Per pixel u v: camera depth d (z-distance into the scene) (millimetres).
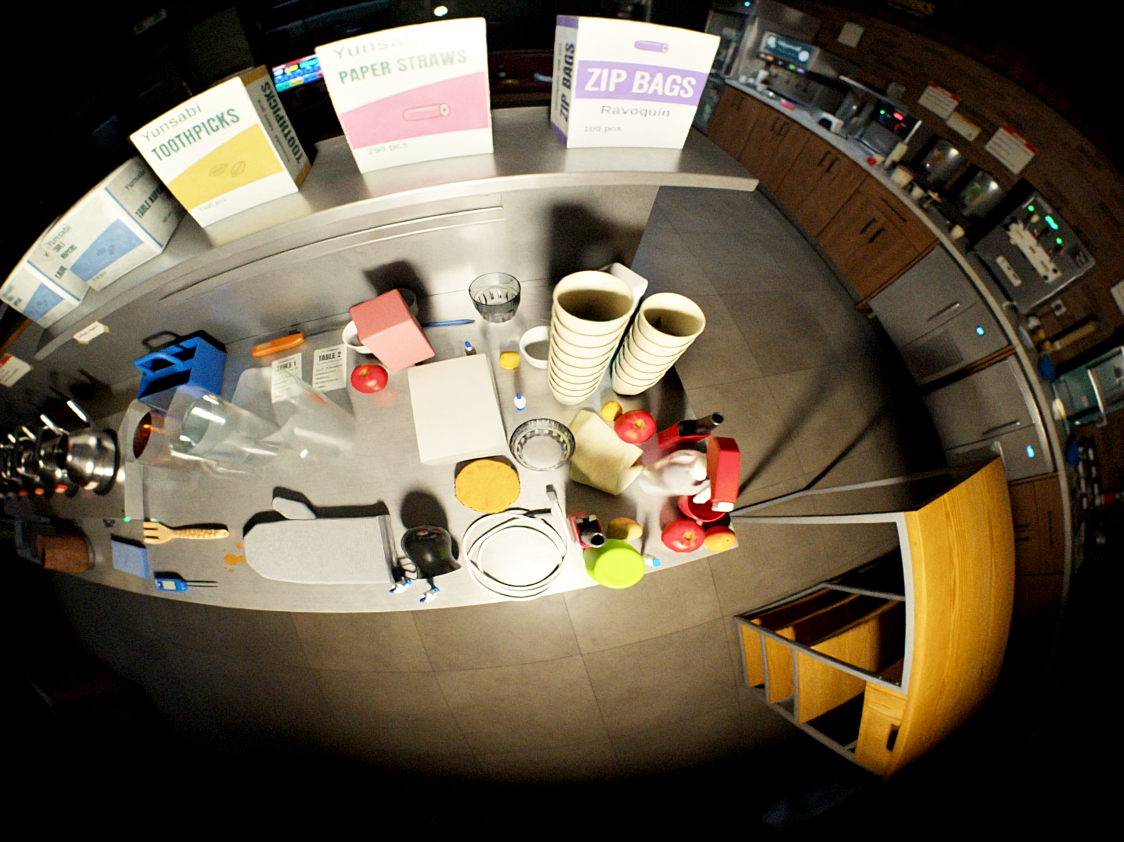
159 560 432
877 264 1614
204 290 447
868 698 427
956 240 1087
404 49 148
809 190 1863
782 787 688
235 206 246
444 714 993
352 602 465
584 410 613
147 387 504
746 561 1323
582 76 206
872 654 734
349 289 607
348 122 208
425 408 537
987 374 1073
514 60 2223
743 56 1573
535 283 714
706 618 1223
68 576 816
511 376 631
